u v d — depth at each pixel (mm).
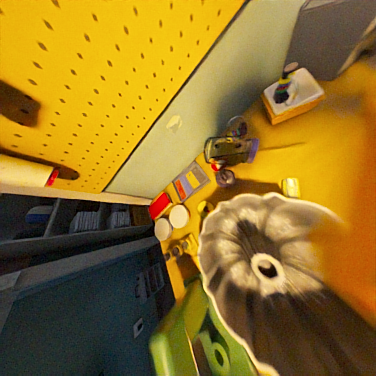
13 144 155
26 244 670
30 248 714
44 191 232
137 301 1067
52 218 806
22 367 547
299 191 212
